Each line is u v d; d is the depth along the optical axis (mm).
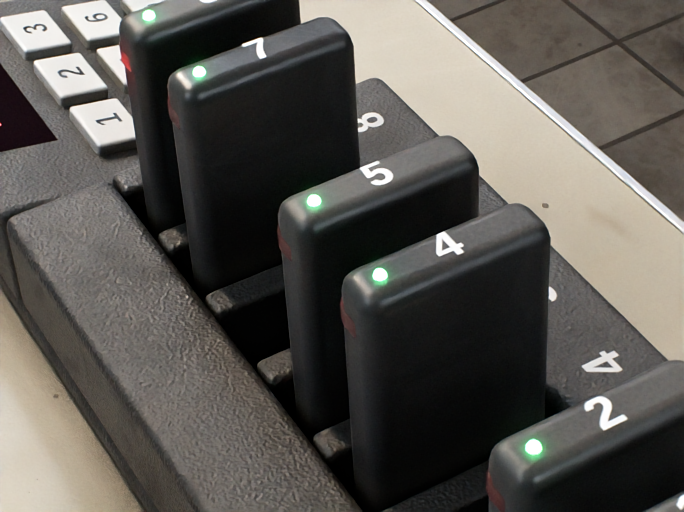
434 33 686
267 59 484
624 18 2285
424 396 438
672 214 603
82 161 568
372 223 441
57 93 592
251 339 517
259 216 510
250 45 488
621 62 2217
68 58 608
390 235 447
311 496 454
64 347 528
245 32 511
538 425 382
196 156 487
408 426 442
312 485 457
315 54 487
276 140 497
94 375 505
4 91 595
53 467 533
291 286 451
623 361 483
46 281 521
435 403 442
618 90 2176
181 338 499
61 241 531
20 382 560
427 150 451
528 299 437
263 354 524
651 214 603
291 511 451
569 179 618
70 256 526
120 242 530
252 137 492
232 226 506
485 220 430
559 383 479
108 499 523
